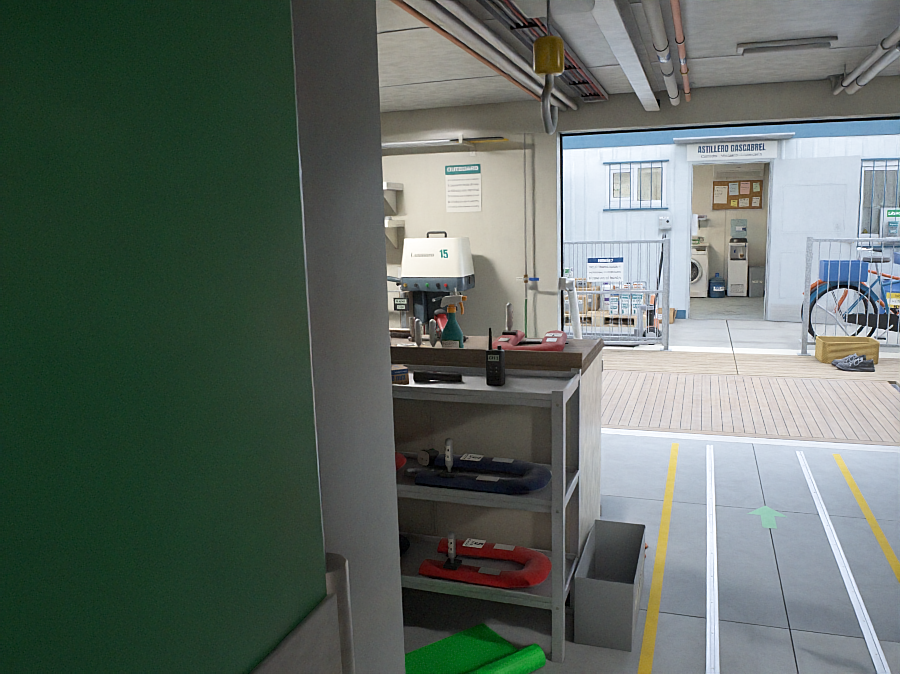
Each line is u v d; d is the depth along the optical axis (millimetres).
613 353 7163
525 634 2345
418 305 4424
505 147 4418
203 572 116
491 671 2044
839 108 3775
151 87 102
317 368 268
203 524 116
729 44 2975
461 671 2152
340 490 288
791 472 3730
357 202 295
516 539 2530
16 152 81
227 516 122
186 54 108
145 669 104
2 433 81
